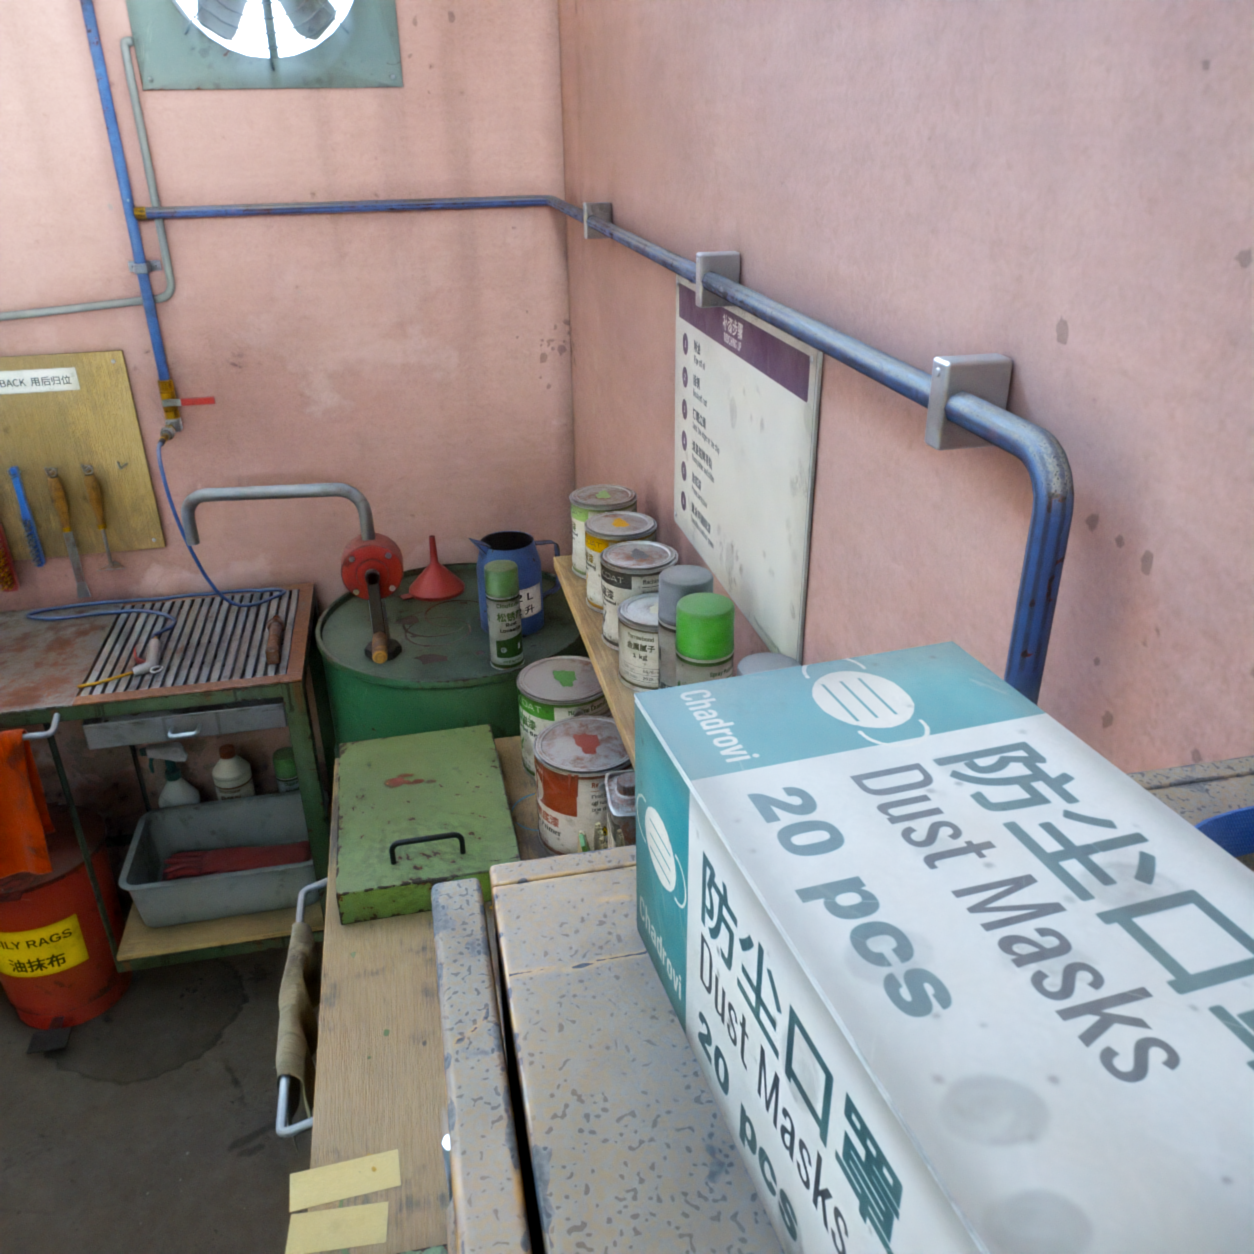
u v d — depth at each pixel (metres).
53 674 2.042
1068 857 0.225
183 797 2.494
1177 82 0.495
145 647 2.360
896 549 0.840
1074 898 0.213
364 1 1.977
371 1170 1.142
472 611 2.251
